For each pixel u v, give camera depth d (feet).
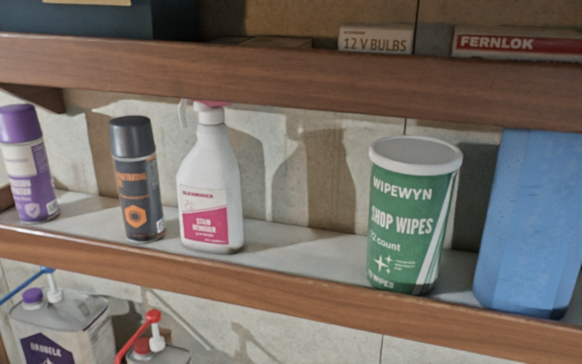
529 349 1.874
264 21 2.365
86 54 1.905
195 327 3.356
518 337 1.867
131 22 1.957
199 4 2.423
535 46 1.665
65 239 2.358
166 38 2.077
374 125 2.418
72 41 1.900
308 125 2.518
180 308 3.323
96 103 2.838
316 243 2.600
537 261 1.888
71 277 3.511
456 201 2.456
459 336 1.941
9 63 2.029
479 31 1.749
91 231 2.696
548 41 1.650
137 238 2.566
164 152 2.841
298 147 2.584
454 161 1.927
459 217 2.486
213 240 2.444
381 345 2.990
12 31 2.105
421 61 1.562
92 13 1.956
